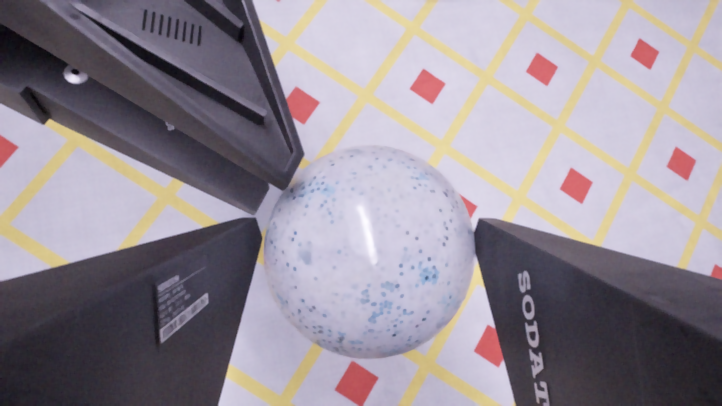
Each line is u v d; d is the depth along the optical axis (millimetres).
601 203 362
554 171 361
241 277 104
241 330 301
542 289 75
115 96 116
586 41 390
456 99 359
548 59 380
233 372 295
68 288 51
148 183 309
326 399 301
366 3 362
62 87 109
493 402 319
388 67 355
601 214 360
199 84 88
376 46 356
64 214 297
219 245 88
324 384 303
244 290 106
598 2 399
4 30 105
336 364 307
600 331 56
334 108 341
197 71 87
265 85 97
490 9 380
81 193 301
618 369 52
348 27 356
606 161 370
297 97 338
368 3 362
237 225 102
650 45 400
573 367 64
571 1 395
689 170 382
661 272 60
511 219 347
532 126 365
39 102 115
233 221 109
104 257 68
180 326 69
